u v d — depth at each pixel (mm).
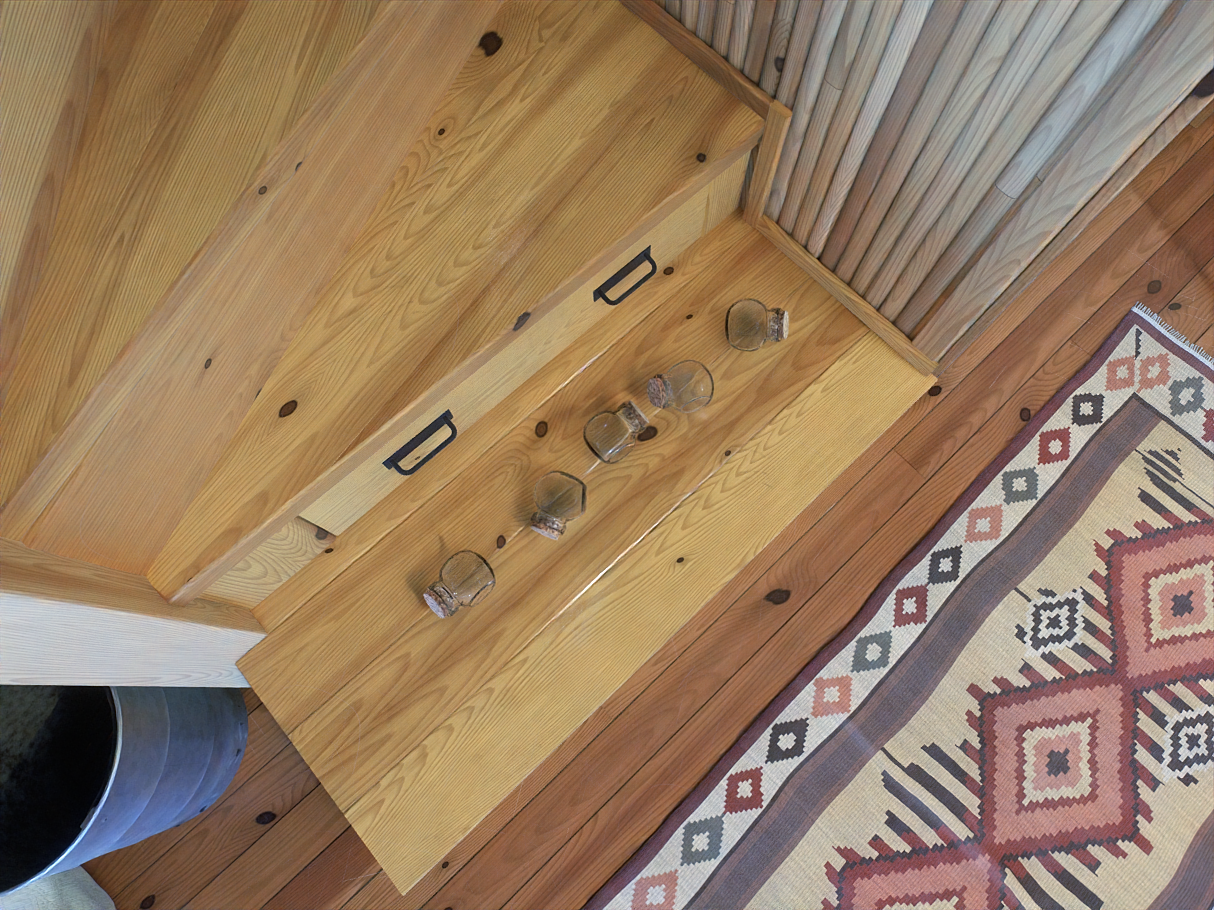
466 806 1018
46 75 765
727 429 1181
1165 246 1534
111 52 848
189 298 776
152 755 989
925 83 856
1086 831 1198
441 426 1102
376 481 1087
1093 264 1523
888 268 1118
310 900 1188
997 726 1249
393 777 1031
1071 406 1423
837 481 1389
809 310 1244
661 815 1219
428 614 1099
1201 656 1279
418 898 1187
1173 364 1447
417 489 1158
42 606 682
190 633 923
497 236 1031
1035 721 1251
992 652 1286
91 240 770
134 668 887
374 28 858
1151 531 1347
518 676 1070
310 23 857
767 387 1203
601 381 1210
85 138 811
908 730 1249
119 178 794
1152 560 1331
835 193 1096
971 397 1437
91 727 1245
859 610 1316
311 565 1124
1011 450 1395
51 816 1138
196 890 1195
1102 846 1192
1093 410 1420
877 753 1237
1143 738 1240
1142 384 1435
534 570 1117
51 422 708
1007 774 1226
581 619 1093
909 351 1189
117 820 953
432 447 1138
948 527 1353
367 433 944
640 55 1126
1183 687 1264
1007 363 1458
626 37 1137
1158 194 1573
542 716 1053
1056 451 1396
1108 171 747
